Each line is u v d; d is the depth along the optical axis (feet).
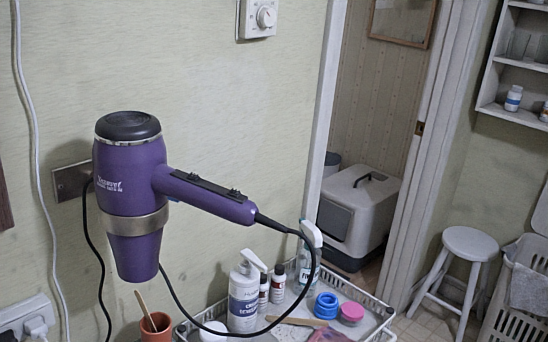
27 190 2.179
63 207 2.356
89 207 2.471
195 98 2.718
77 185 2.338
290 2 2.981
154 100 2.515
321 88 3.509
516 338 5.877
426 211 6.414
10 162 2.069
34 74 2.001
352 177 8.560
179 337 3.204
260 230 3.714
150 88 2.467
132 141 1.865
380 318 3.708
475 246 6.515
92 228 2.536
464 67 5.471
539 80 5.861
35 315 2.340
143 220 2.028
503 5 5.402
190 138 2.809
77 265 2.554
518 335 5.843
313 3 3.144
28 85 2.000
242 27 2.703
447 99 5.722
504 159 6.497
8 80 1.930
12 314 2.270
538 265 6.567
